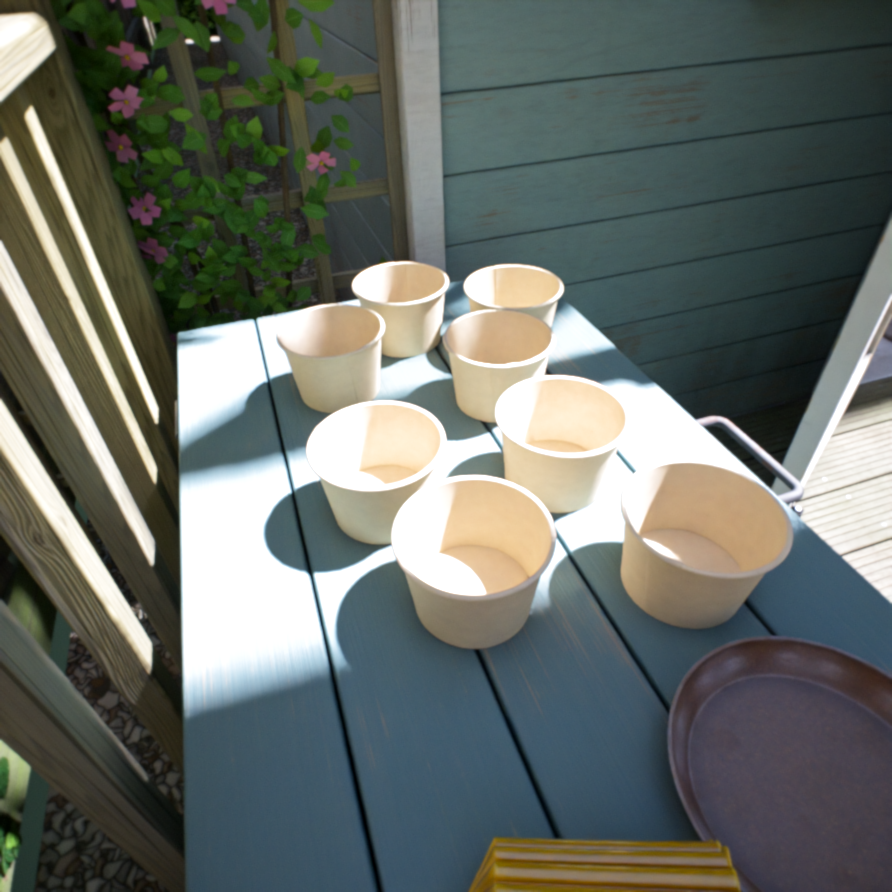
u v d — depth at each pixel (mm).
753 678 414
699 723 393
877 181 1211
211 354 771
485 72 861
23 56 499
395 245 1007
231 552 523
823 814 352
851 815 351
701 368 1383
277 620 470
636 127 983
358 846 353
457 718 407
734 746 382
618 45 896
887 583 1132
